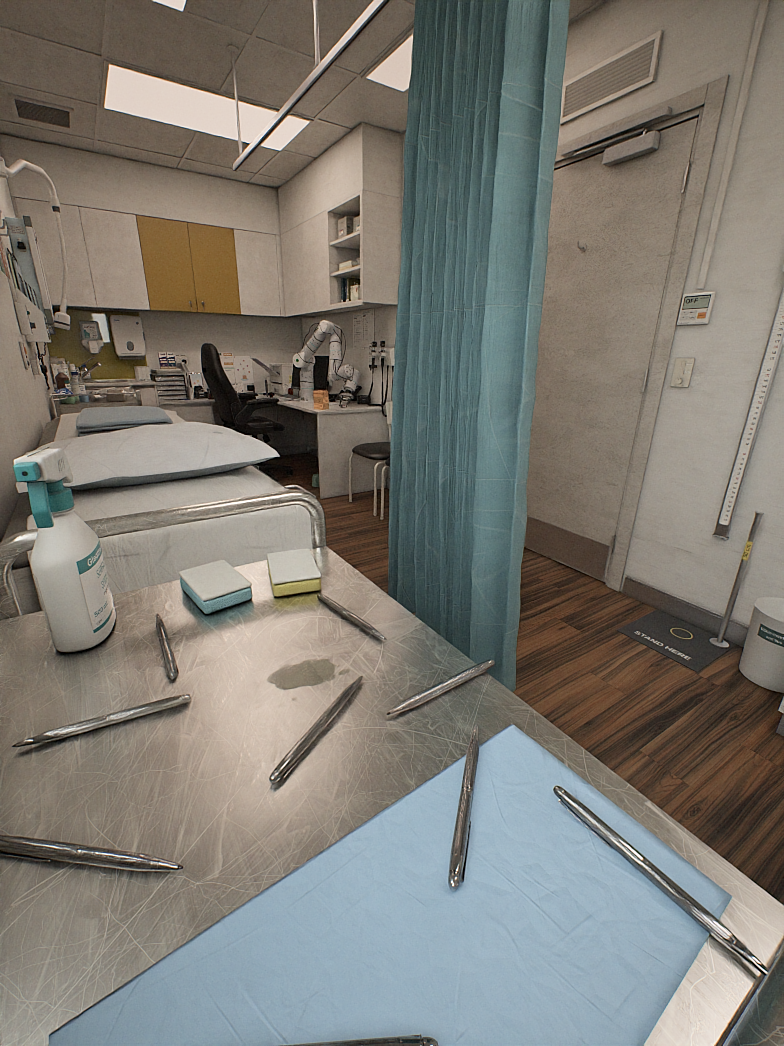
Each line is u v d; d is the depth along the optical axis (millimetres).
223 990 235
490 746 383
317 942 255
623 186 2042
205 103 2800
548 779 354
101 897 276
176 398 4398
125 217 3747
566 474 2558
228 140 3322
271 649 506
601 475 2380
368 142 3081
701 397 1927
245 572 681
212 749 378
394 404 1523
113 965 245
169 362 4423
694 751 1436
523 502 1223
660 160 1903
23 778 351
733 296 1774
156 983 238
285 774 357
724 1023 226
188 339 4564
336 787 347
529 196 1046
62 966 245
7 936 257
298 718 411
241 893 278
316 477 4166
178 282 4077
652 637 2007
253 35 2202
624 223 2066
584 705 1619
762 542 1836
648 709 1604
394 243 3386
